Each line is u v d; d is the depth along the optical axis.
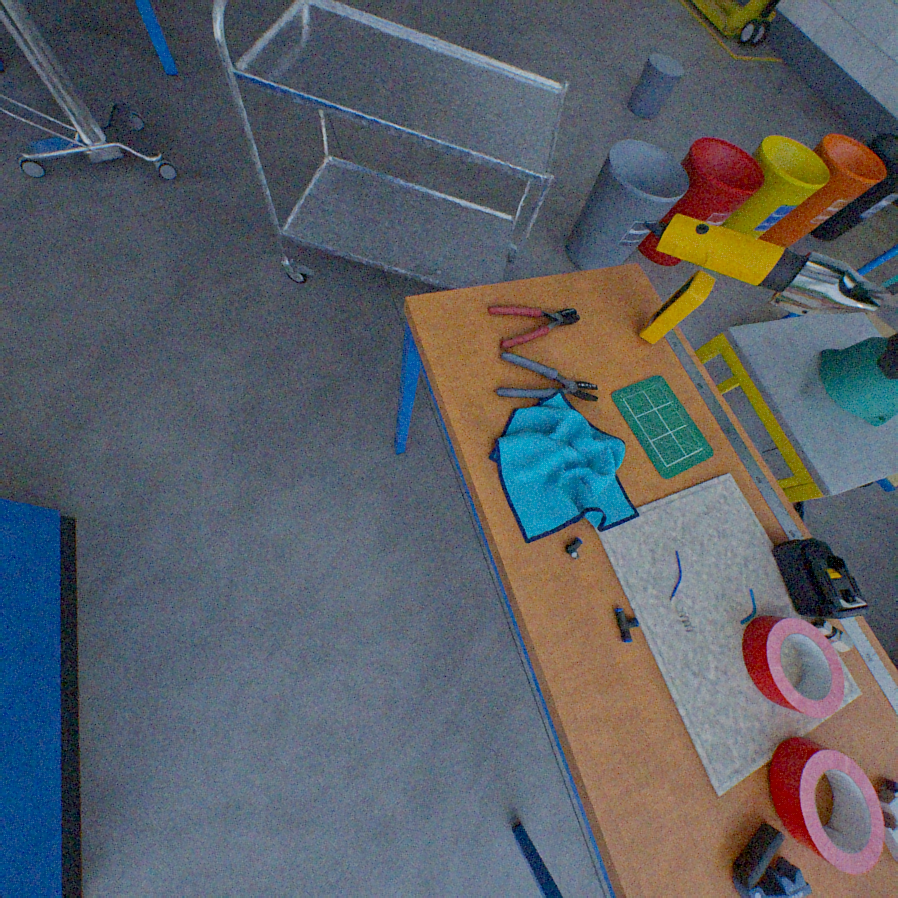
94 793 0.960
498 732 1.167
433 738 1.131
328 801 1.035
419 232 1.592
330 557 1.269
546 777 1.145
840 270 0.351
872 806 0.456
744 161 1.878
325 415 1.458
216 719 1.058
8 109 1.747
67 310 1.431
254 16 2.384
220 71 2.121
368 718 1.121
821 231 2.540
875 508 1.775
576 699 0.477
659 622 0.529
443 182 2.105
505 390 0.615
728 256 0.389
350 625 1.204
